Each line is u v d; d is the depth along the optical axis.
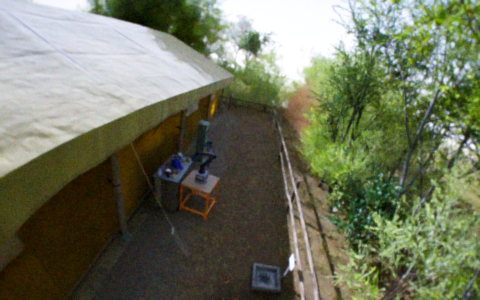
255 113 12.102
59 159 1.068
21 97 1.037
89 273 2.077
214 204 4.055
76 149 1.220
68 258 1.723
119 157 2.625
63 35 2.252
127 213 3.112
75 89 1.538
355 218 3.100
